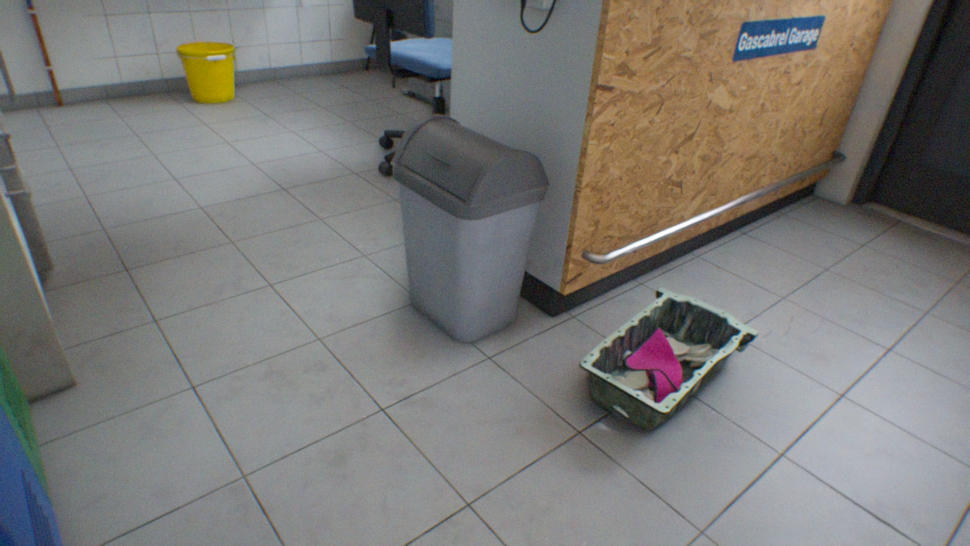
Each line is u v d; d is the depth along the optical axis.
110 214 1.955
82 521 1.000
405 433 1.217
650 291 1.747
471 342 1.489
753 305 1.716
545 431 1.246
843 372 1.474
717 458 1.209
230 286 1.636
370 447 1.180
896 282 1.884
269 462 1.133
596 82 1.253
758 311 1.690
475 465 1.158
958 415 1.362
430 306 1.527
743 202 1.847
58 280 1.609
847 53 2.011
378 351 1.436
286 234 1.909
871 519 1.101
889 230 2.224
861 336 1.614
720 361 1.402
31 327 1.166
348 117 2.995
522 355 1.457
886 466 1.216
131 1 2.920
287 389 1.305
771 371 1.461
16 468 0.744
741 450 1.232
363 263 1.784
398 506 1.067
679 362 1.462
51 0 2.719
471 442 1.207
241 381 1.318
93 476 1.079
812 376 1.454
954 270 1.980
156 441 1.158
